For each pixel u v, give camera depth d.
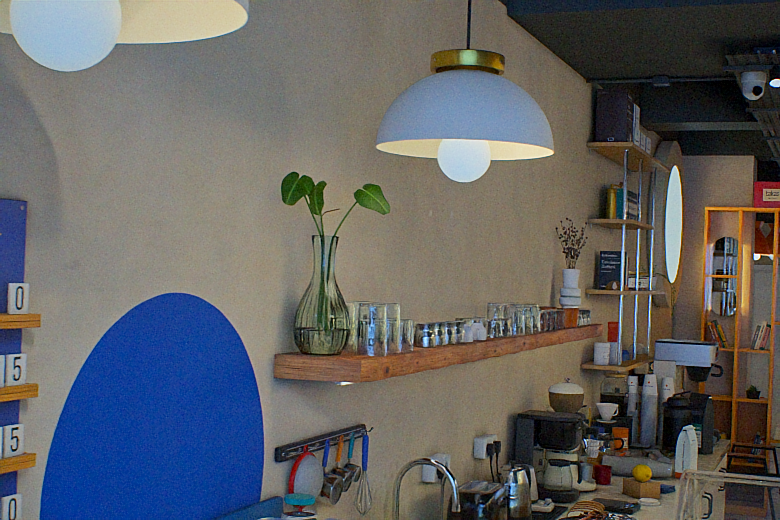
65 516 2.017
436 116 2.421
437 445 3.900
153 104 2.238
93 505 2.094
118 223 2.143
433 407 3.849
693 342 6.408
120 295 2.156
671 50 5.077
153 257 2.256
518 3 4.505
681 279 9.256
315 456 2.989
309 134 2.895
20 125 1.876
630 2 4.331
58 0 1.204
